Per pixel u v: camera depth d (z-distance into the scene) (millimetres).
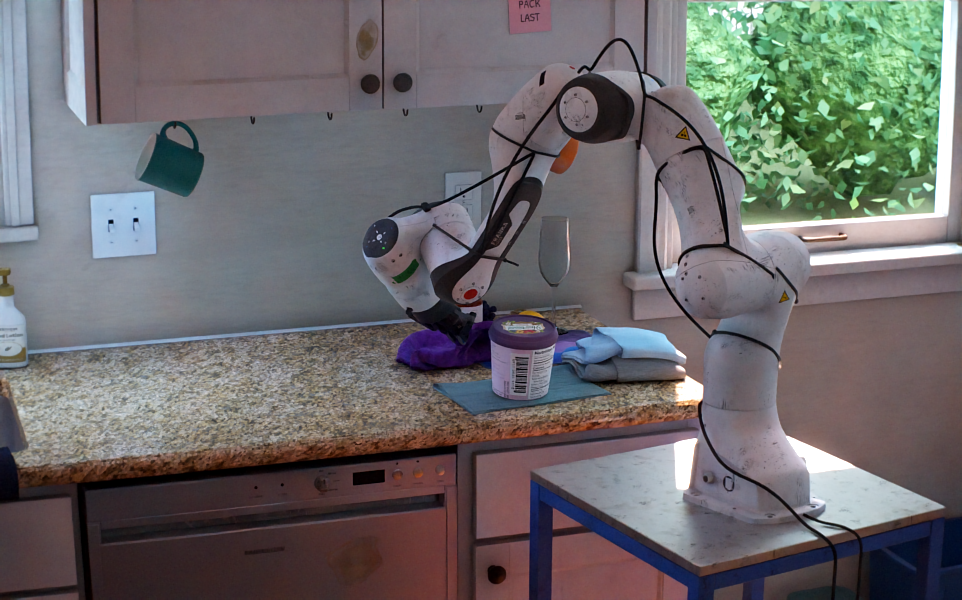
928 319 3927
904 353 3925
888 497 2711
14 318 3164
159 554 2787
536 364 2993
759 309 2674
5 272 3148
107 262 3295
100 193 3261
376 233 2947
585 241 3606
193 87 2949
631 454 2910
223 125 3309
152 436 2826
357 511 2910
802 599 3877
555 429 2949
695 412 3030
